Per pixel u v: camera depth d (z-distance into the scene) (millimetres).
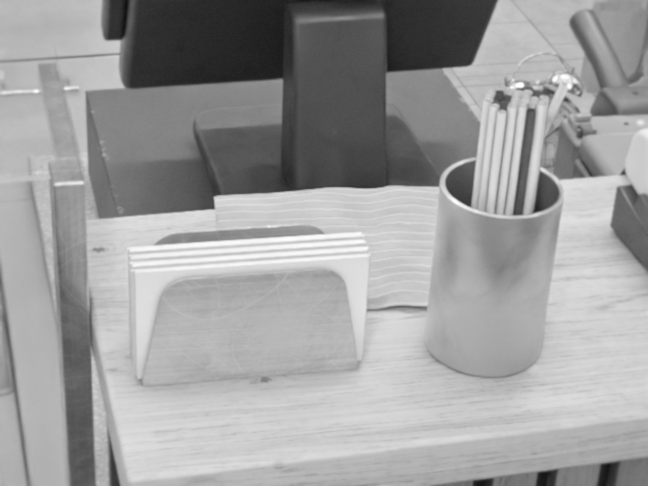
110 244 1204
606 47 1831
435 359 1096
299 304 1042
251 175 1499
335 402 1048
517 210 1029
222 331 1041
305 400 1049
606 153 1552
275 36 1503
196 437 1009
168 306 1022
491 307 1048
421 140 1634
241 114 1607
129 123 1634
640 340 1128
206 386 1056
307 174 1449
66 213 1074
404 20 1522
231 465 988
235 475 990
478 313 1053
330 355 1071
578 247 1235
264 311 1040
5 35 3116
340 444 1011
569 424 1042
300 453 1001
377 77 1436
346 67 1425
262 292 1031
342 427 1026
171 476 979
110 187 1522
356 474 1016
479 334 1061
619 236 1241
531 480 1322
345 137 1447
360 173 1462
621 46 4060
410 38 1550
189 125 1637
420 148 1563
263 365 1063
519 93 1006
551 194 1065
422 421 1035
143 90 1702
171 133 1620
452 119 1679
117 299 1140
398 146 1565
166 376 1052
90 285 1154
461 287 1049
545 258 1043
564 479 1331
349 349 1071
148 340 1037
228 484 993
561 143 1641
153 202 1498
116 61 3206
